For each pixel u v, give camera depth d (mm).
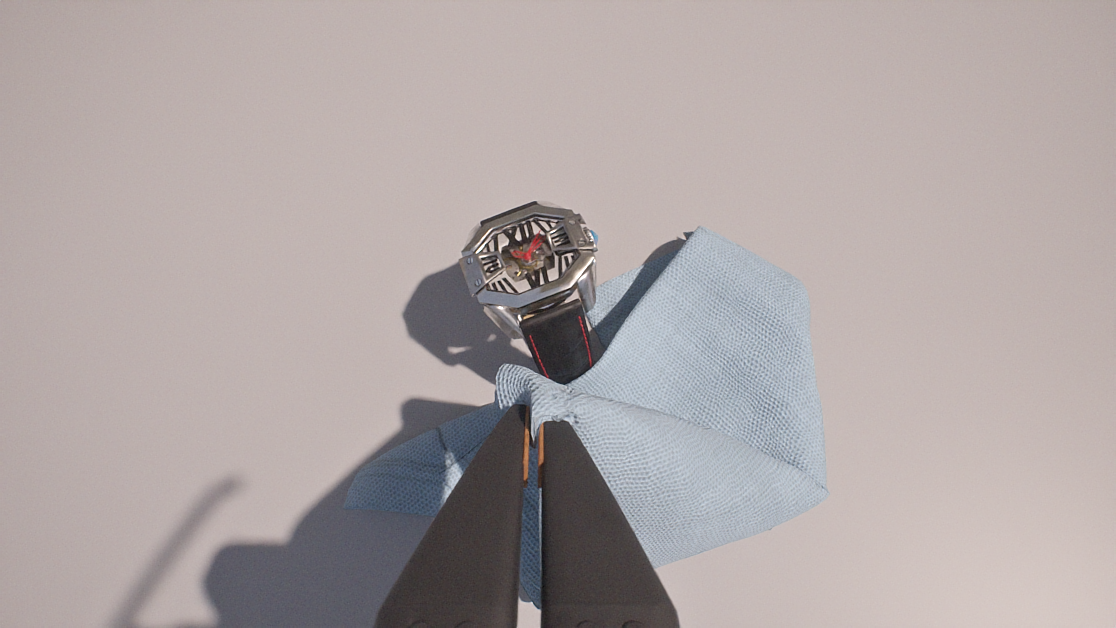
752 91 353
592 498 137
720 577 252
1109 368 273
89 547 278
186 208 353
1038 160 319
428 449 269
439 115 366
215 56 402
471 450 268
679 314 279
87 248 347
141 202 357
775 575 251
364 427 291
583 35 382
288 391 301
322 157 360
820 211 318
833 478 264
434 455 268
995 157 322
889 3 372
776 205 321
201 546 274
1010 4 364
